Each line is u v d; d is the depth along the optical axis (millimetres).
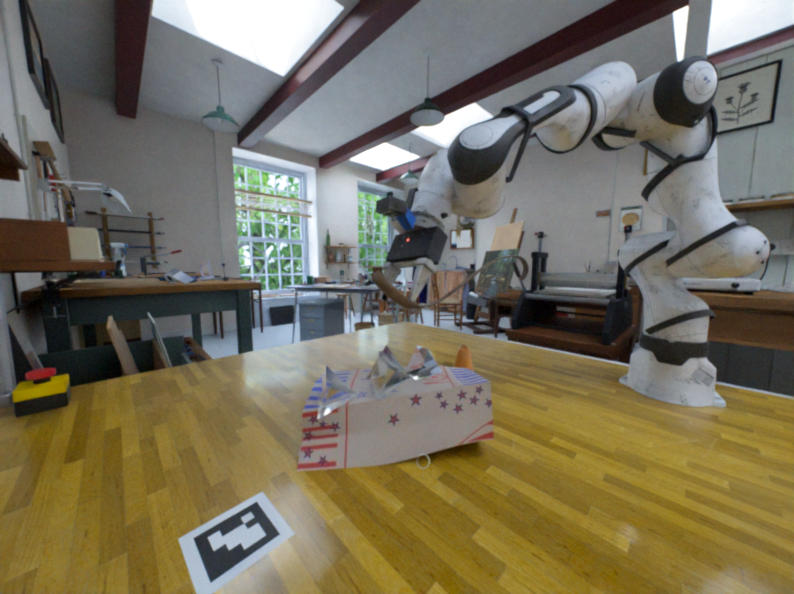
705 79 499
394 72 2859
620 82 539
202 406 628
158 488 400
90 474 427
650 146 617
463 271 5571
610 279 1568
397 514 359
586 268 4068
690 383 640
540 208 4571
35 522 349
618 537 331
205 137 3976
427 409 463
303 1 2545
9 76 1361
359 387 509
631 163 3743
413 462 452
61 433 529
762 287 1392
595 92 534
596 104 531
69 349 1309
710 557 309
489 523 347
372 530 337
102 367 1319
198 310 1652
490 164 467
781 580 288
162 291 1488
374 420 461
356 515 357
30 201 1411
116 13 2065
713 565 301
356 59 2681
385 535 331
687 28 1558
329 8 2277
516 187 4816
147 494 390
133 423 561
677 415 599
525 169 4692
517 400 660
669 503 378
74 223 2927
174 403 641
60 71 2890
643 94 557
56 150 2455
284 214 4907
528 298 1702
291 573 291
